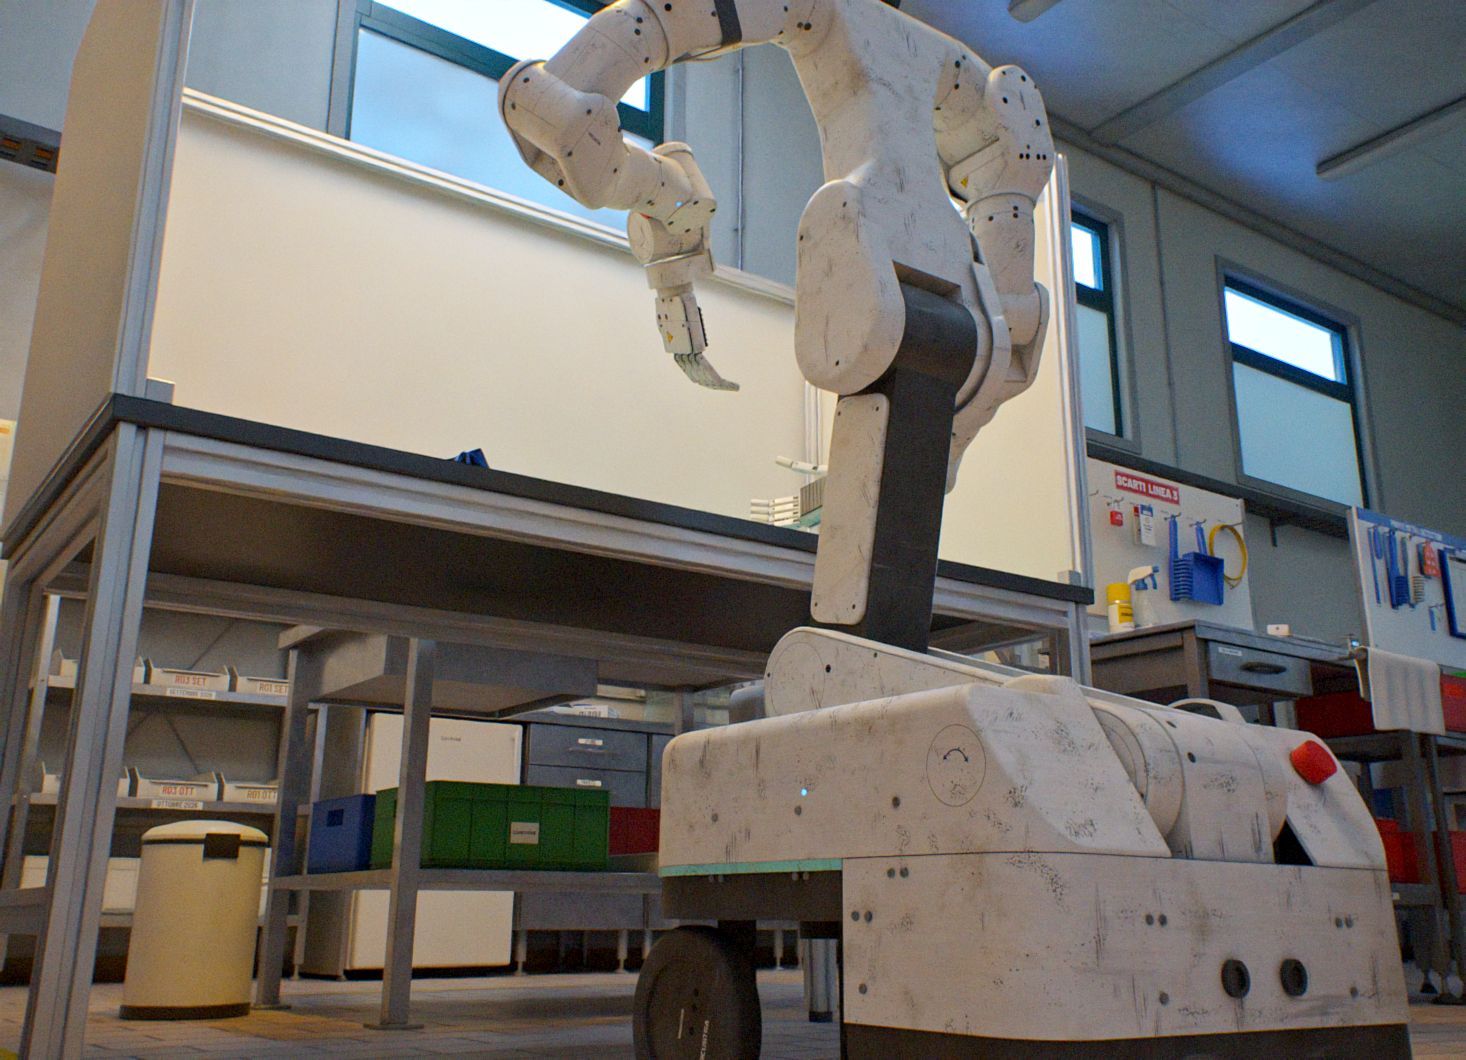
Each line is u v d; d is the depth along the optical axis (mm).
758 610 2425
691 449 2898
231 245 2421
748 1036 1302
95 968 4457
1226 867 1149
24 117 4943
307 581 2226
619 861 3072
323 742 4655
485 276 2704
